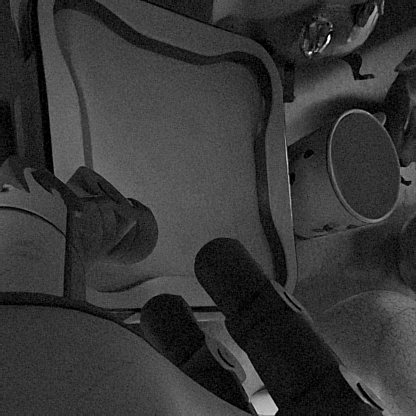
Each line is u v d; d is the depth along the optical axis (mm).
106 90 270
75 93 250
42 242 74
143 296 260
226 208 307
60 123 244
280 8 311
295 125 439
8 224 75
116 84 273
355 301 368
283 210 319
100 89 268
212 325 374
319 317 387
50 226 80
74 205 95
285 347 123
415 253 458
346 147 427
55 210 86
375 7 310
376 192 422
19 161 94
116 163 269
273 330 126
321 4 307
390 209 401
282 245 318
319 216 394
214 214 302
